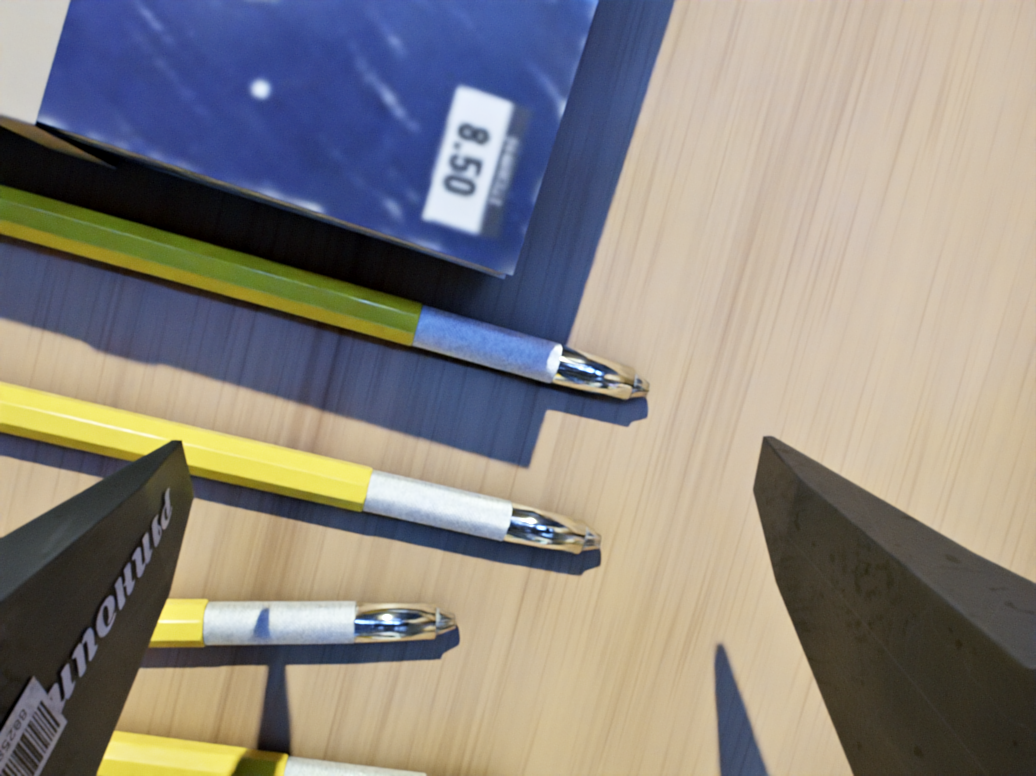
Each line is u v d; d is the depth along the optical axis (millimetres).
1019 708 76
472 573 171
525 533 164
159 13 120
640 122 168
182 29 121
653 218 170
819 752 187
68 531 95
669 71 168
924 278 180
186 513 123
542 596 174
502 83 128
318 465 157
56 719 91
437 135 127
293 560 165
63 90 119
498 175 129
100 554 98
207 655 164
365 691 170
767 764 185
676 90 168
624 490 174
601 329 170
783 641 183
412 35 126
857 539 100
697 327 173
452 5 126
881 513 103
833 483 111
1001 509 188
